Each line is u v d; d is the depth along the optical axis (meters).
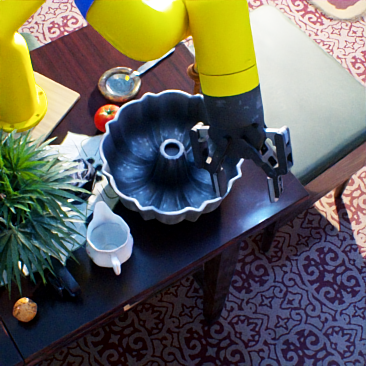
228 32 0.879
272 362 1.839
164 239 1.341
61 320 1.256
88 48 1.562
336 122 1.704
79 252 1.322
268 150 0.981
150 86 1.515
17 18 1.223
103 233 1.321
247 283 1.946
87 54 1.554
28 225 1.227
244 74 0.908
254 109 0.934
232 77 0.905
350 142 1.687
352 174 1.917
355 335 1.881
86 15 0.880
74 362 1.821
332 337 1.876
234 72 0.902
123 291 1.287
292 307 1.915
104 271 1.305
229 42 0.885
